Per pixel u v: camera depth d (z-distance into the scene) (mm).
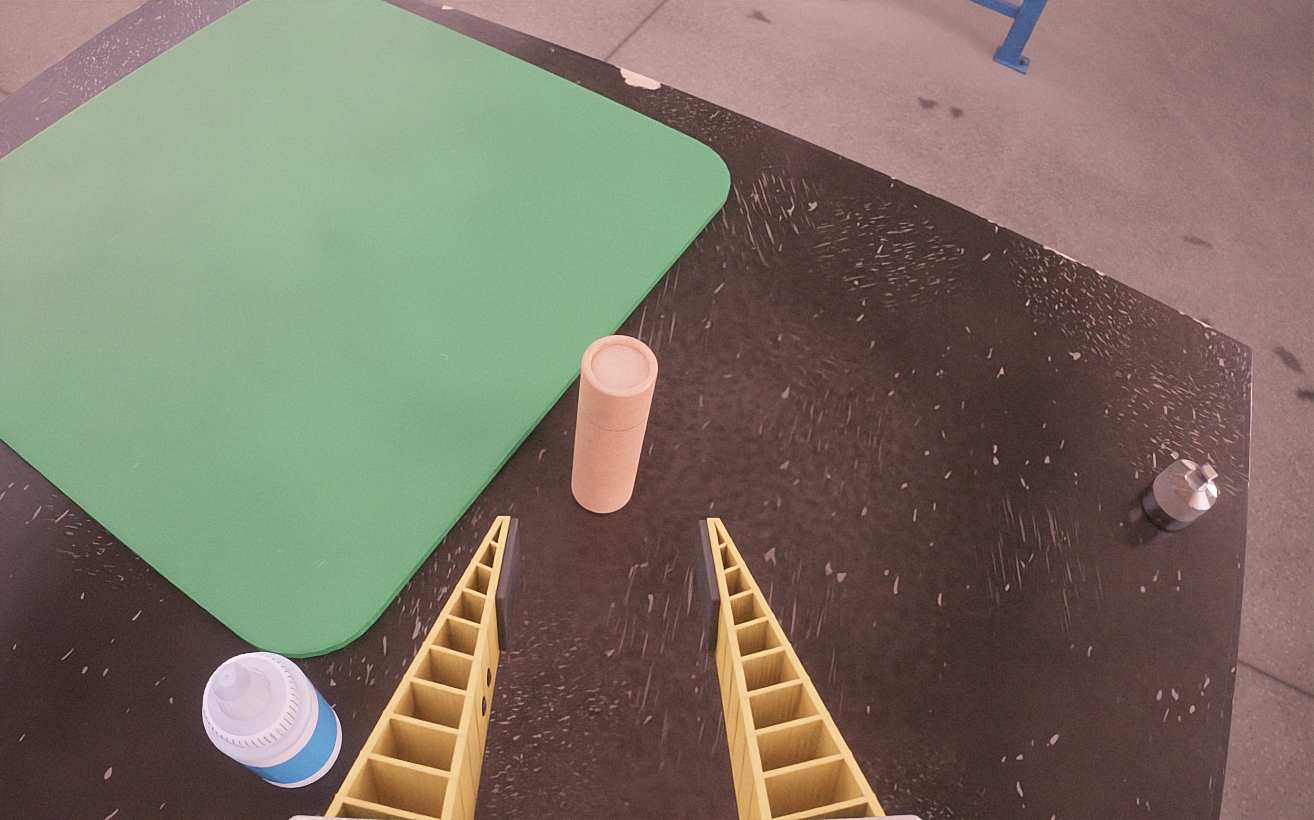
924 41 1952
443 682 166
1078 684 278
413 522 276
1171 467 309
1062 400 344
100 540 261
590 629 269
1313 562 1292
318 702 215
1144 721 273
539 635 266
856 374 337
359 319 316
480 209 353
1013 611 290
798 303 353
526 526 285
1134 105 1952
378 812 127
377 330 314
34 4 1667
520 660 261
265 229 334
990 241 390
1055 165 1757
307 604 256
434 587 269
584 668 262
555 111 393
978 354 351
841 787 142
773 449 313
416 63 402
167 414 284
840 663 273
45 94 371
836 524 300
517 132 382
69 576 253
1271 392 1488
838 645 276
